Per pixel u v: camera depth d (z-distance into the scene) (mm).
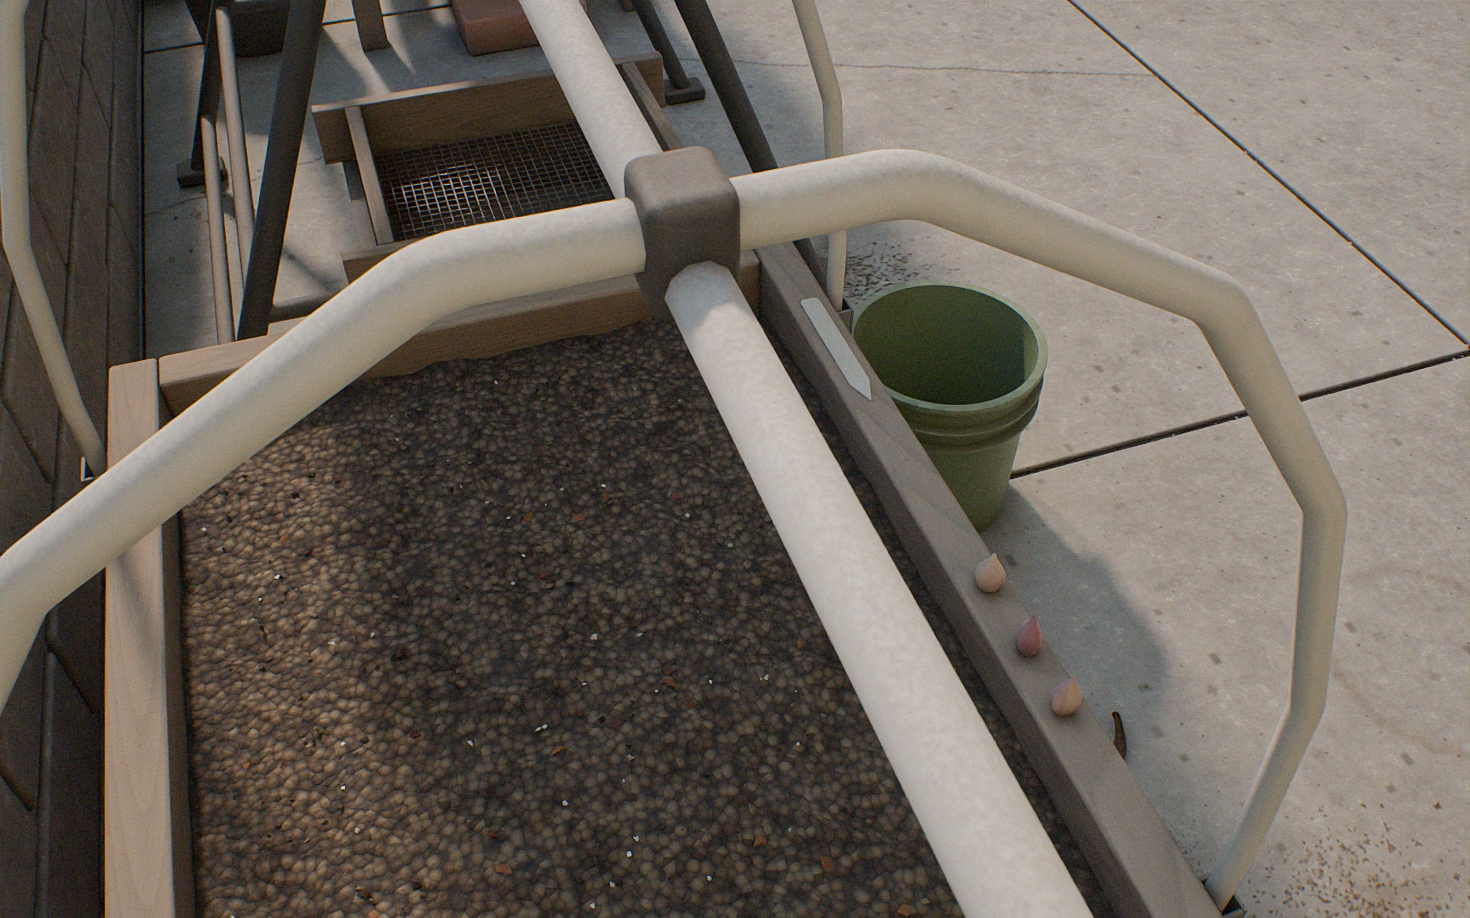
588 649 789
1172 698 1091
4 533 838
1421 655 1126
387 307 235
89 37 1539
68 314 1144
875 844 699
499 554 847
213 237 1401
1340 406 1361
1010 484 1272
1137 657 1122
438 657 789
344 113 1370
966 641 796
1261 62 1910
